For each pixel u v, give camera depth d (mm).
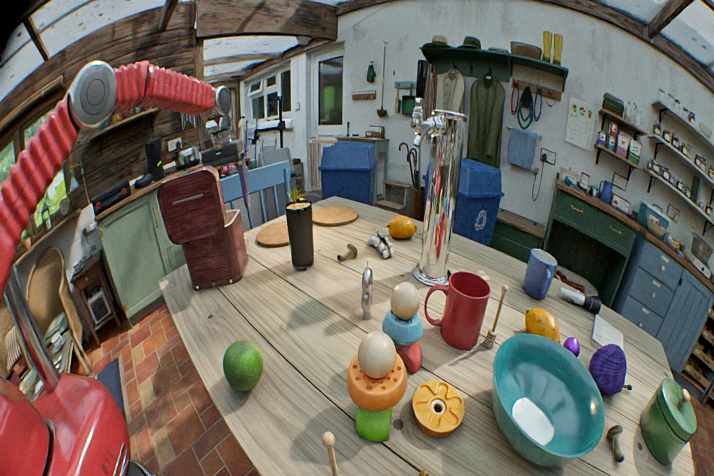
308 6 2102
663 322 1246
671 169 1048
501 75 1850
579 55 1275
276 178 991
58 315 908
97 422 205
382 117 2871
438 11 1864
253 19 1712
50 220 723
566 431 313
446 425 330
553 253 2255
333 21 2478
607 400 364
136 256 1443
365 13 2291
